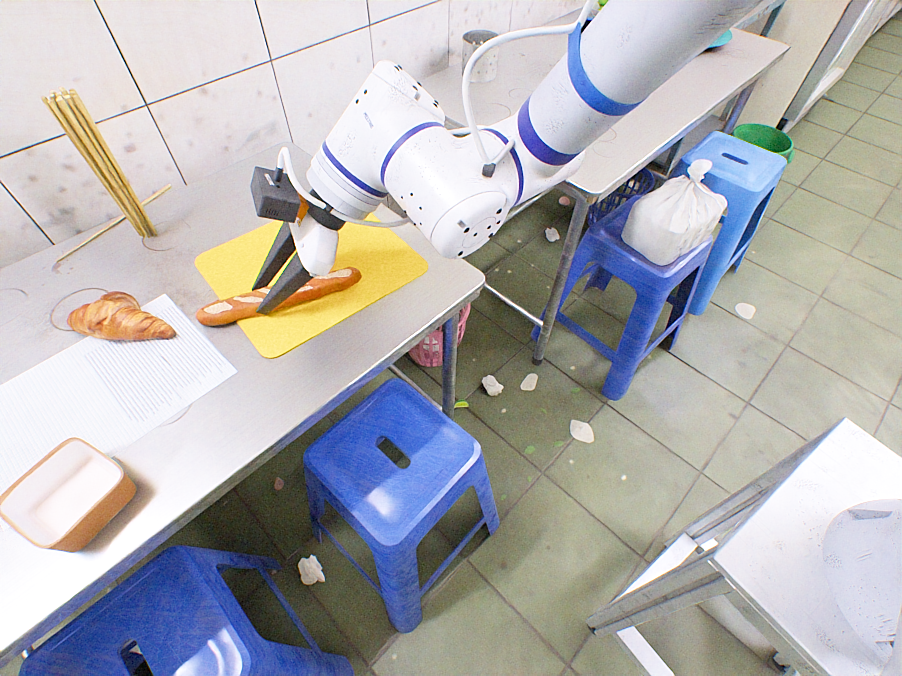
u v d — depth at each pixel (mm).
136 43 760
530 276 1702
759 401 1404
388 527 751
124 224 845
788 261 1765
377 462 815
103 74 753
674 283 1141
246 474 600
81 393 637
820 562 552
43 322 710
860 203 1981
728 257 1447
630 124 1071
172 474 573
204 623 671
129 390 641
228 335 700
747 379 1450
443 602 1078
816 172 2111
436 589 1095
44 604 489
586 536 1169
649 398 1406
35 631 482
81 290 749
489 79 1180
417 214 533
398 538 743
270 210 575
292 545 1147
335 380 655
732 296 1656
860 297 1661
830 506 592
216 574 755
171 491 560
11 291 746
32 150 743
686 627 1055
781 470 753
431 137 523
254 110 961
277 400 635
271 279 722
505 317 1585
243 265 783
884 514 532
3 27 646
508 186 546
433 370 1455
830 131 2321
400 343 695
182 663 641
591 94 439
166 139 873
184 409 625
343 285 733
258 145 1010
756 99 2082
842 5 1731
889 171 2123
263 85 945
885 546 495
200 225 846
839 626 514
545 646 1030
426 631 1044
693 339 1540
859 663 494
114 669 637
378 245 816
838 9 1744
